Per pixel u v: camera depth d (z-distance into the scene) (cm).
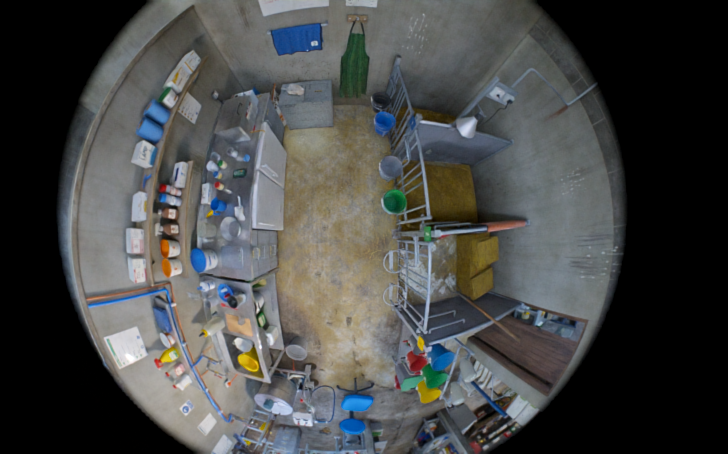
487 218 205.2
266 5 72.6
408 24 101.6
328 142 244.9
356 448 88.9
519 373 62.3
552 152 80.2
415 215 214.6
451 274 217.5
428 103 234.8
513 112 123.7
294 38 117.9
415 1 69.7
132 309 40.2
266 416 165.6
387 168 207.7
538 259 103.8
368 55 154.6
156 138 64.9
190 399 41.6
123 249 46.3
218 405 65.0
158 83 55.9
